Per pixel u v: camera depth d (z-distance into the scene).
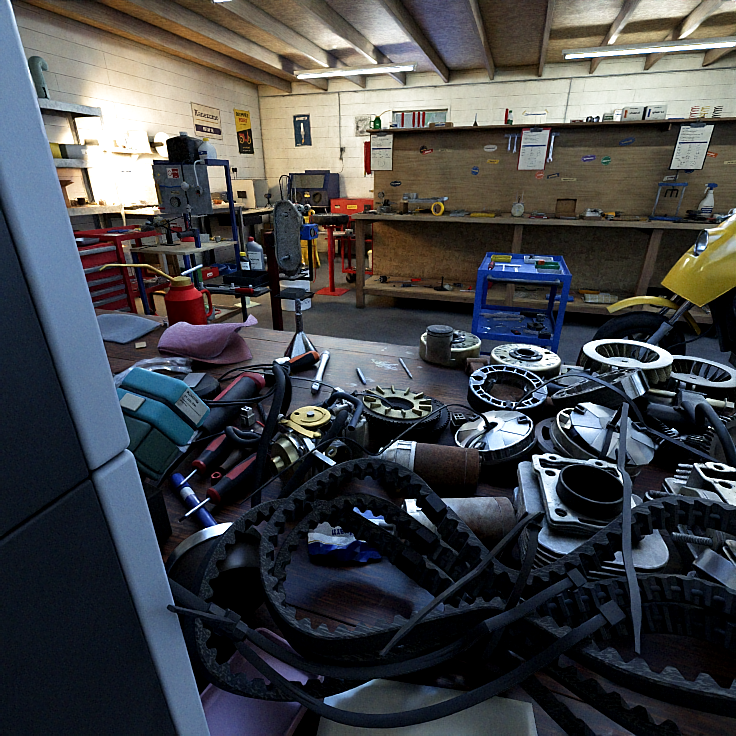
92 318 0.088
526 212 3.990
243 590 0.298
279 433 0.548
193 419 0.380
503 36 4.423
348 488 0.451
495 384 0.634
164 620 0.122
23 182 0.073
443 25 4.108
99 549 0.097
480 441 0.475
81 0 3.444
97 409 0.092
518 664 0.257
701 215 3.414
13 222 0.072
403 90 6.101
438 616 0.259
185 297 0.861
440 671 0.284
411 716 0.226
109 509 0.099
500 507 0.366
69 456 0.087
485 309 2.646
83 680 0.098
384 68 4.979
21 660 0.083
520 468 0.403
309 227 2.711
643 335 2.197
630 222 3.232
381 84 6.161
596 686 0.212
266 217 7.454
